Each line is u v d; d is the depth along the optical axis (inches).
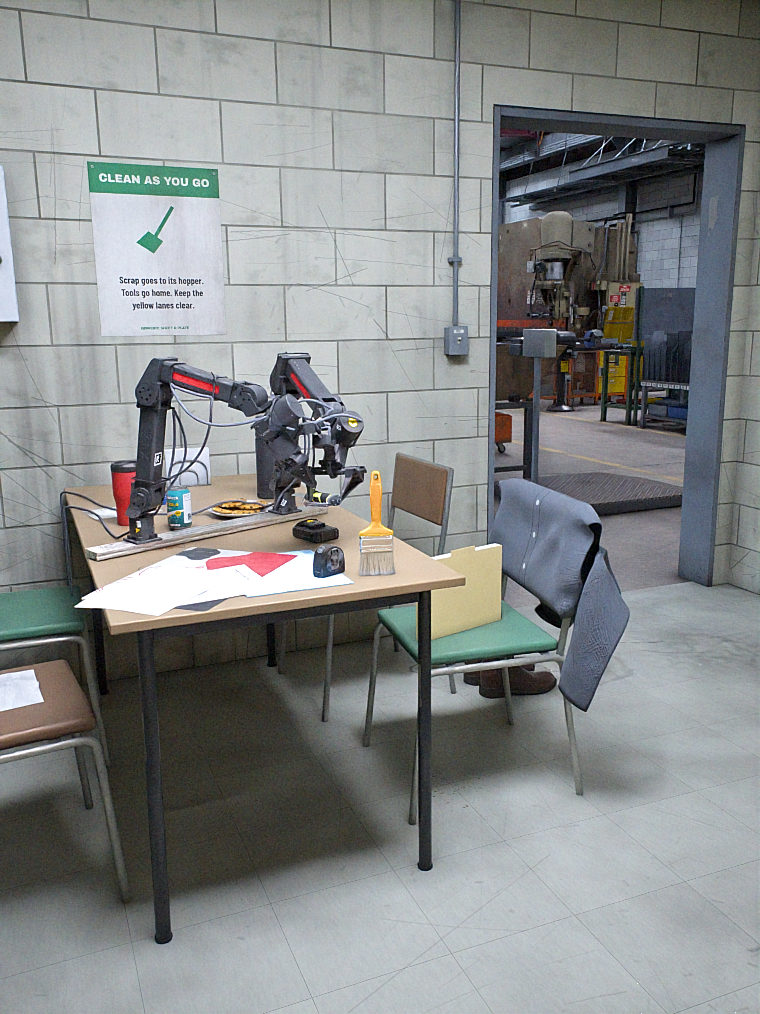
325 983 69.97
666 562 186.55
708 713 116.06
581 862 84.85
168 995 69.05
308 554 84.25
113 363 120.45
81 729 76.39
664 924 76.35
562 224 539.88
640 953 72.95
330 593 72.53
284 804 95.35
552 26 135.95
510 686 121.42
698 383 166.75
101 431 121.49
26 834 90.71
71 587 110.08
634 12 140.84
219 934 75.62
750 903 79.03
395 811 93.74
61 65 111.63
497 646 91.86
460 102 132.54
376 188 130.01
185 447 85.87
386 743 108.60
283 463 81.45
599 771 101.55
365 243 130.92
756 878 82.47
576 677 90.43
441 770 102.04
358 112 126.94
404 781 99.72
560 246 542.44
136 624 66.51
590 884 81.62
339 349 132.42
